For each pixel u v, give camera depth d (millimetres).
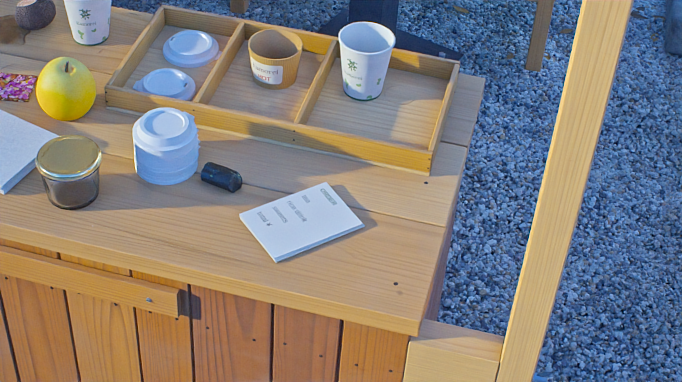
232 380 1533
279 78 1626
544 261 1248
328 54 1656
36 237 1416
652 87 3193
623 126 3055
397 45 3242
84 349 1578
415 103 1637
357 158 1540
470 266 2627
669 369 2418
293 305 1374
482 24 3365
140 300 1452
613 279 2615
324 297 1356
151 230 1423
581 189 1169
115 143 1543
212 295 1427
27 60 1675
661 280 2642
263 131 1549
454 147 1578
